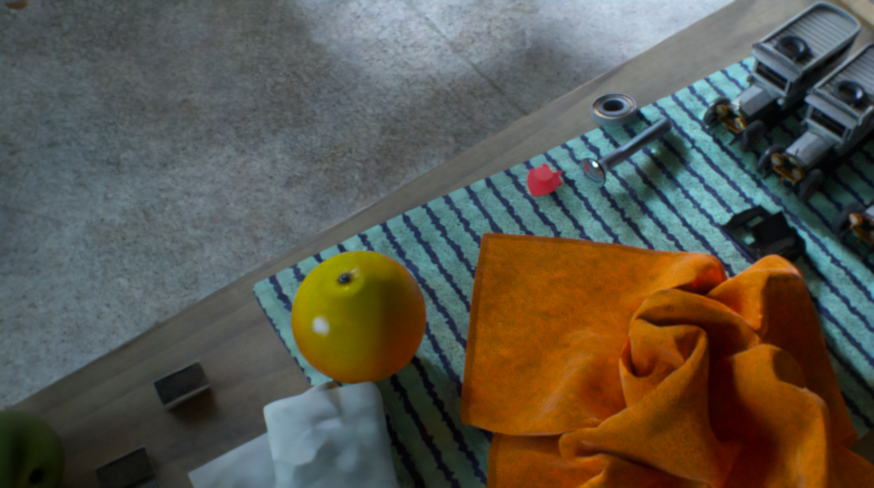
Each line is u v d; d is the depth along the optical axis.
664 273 0.650
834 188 0.693
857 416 0.595
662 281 0.645
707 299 0.597
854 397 0.602
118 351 0.638
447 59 1.929
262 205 1.735
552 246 0.668
